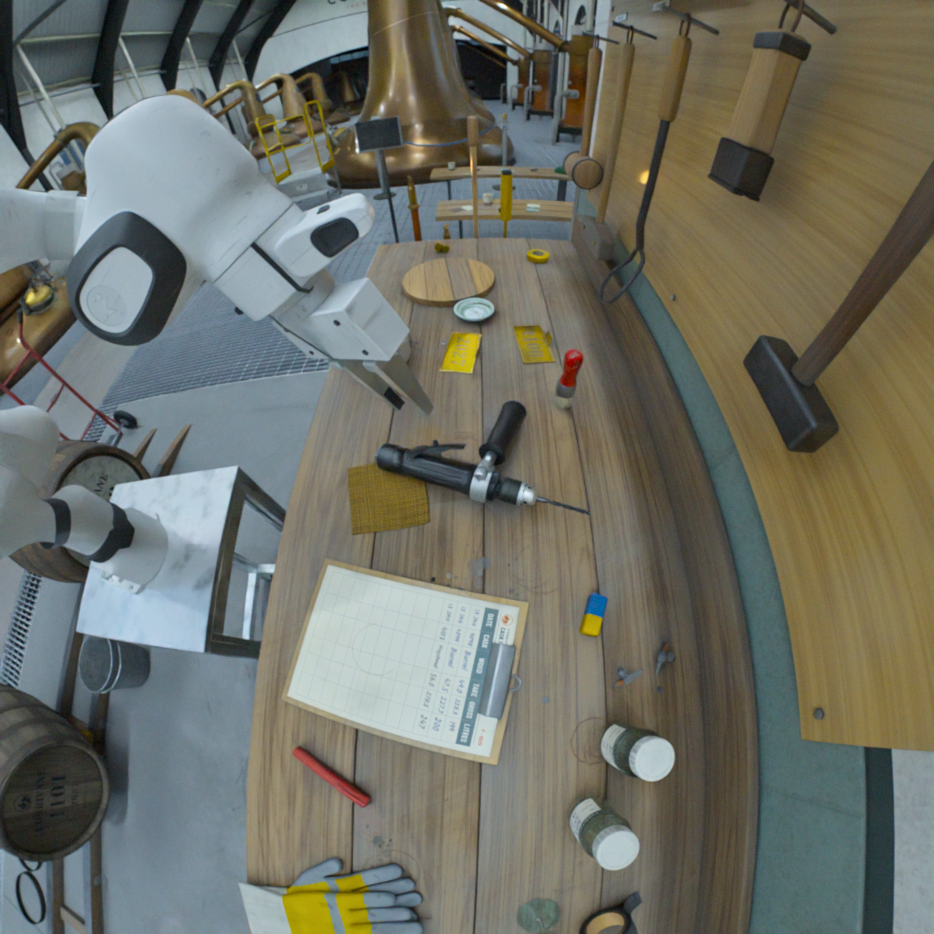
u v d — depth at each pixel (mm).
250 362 2163
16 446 281
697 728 372
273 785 370
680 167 357
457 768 383
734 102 202
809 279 210
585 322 760
